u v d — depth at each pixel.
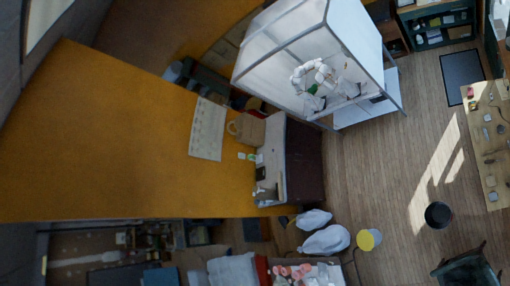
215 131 1.218
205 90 1.676
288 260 1.710
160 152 0.558
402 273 2.398
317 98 1.879
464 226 2.532
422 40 2.907
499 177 1.810
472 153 2.717
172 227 1.500
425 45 2.950
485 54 3.020
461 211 2.570
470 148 2.730
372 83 2.026
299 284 1.655
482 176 1.812
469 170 2.673
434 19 2.620
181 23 0.777
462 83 2.912
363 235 2.255
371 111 2.600
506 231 2.519
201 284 1.473
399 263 2.425
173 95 0.678
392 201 2.590
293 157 2.070
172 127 0.685
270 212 1.894
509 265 2.429
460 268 1.951
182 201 0.725
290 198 1.876
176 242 1.445
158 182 0.515
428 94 2.886
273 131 1.887
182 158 0.785
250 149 1.748
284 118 1.922
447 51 3.035
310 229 2.239
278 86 1.573
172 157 0.676
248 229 2.254
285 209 2.179
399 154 2.714
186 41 0.991
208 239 2.284
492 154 1.850
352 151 2.723
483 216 2.558
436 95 2.882
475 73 2.945
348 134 2.774
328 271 1.711
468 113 1.926
